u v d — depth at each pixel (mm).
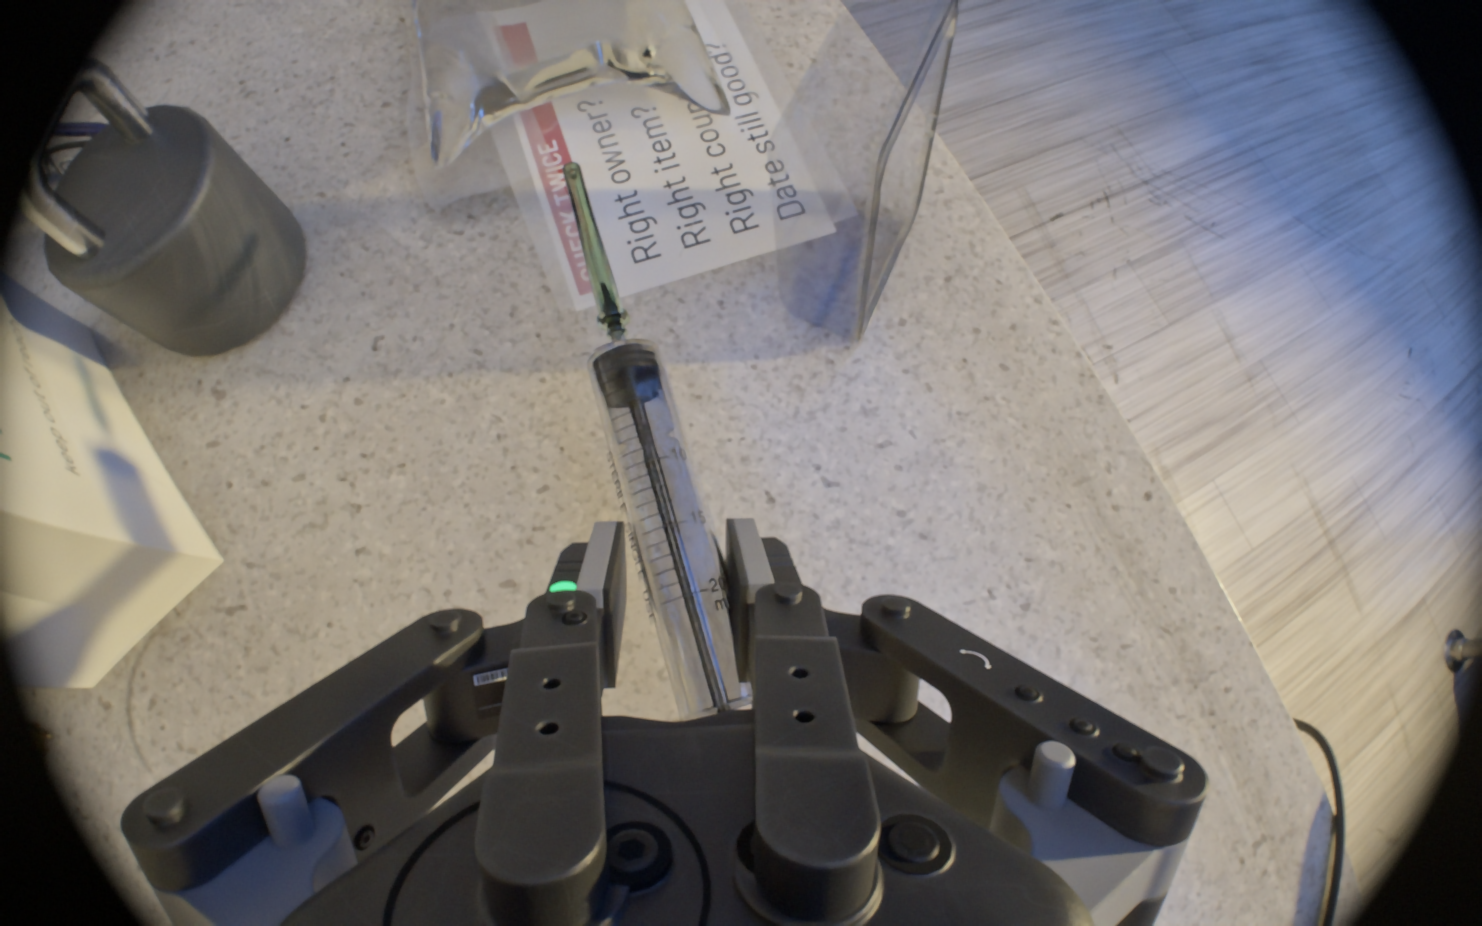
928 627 110
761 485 231
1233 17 1570
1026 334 252
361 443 227
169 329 206
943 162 271
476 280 245
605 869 61
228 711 201
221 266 200
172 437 223
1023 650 221
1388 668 1140
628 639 216
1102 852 74
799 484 232
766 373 242
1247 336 1307
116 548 169
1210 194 1397
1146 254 1341
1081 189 1373
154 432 223
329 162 256
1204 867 205
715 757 82
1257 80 1511
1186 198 1388
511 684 85
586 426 233
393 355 236
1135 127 1432
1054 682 95
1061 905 61
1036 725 86
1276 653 1138
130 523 179
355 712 85
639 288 247
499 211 253
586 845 58
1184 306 1314
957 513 233
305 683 205
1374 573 1189
